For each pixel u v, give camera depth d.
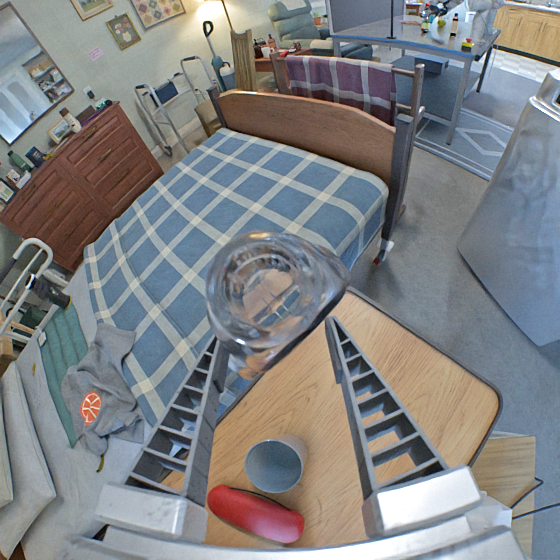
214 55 1.709
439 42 1.065
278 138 1.015
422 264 1.199
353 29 1.441
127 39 1.340
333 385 0.374
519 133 0.516
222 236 0.783
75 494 0.469
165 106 2.043
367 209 0.733
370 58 2.002
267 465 0.332
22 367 0.755
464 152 1.507
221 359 0.099
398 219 1.323
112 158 1.612
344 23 1.407
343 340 0.106
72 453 0.537
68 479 0.498
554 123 0.389
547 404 0.698
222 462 0.345
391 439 0.312
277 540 0.243
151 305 0.714
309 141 0.910
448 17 2.949
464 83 1.094
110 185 1.727
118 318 0.722
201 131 2.395
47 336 0.789
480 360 0.907
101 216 1.803
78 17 0.979
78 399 0.579
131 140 1.655
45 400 0.654
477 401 0.298
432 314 1.073
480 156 1.459
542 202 0.542
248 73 1.451
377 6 1.484
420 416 0.317
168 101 2.030
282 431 0.355
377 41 1.248
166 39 1.571
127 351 0.633
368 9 1.447
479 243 0.953
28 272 1.640
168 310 0.701
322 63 0.772
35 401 0.659
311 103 0.734
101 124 1.379
